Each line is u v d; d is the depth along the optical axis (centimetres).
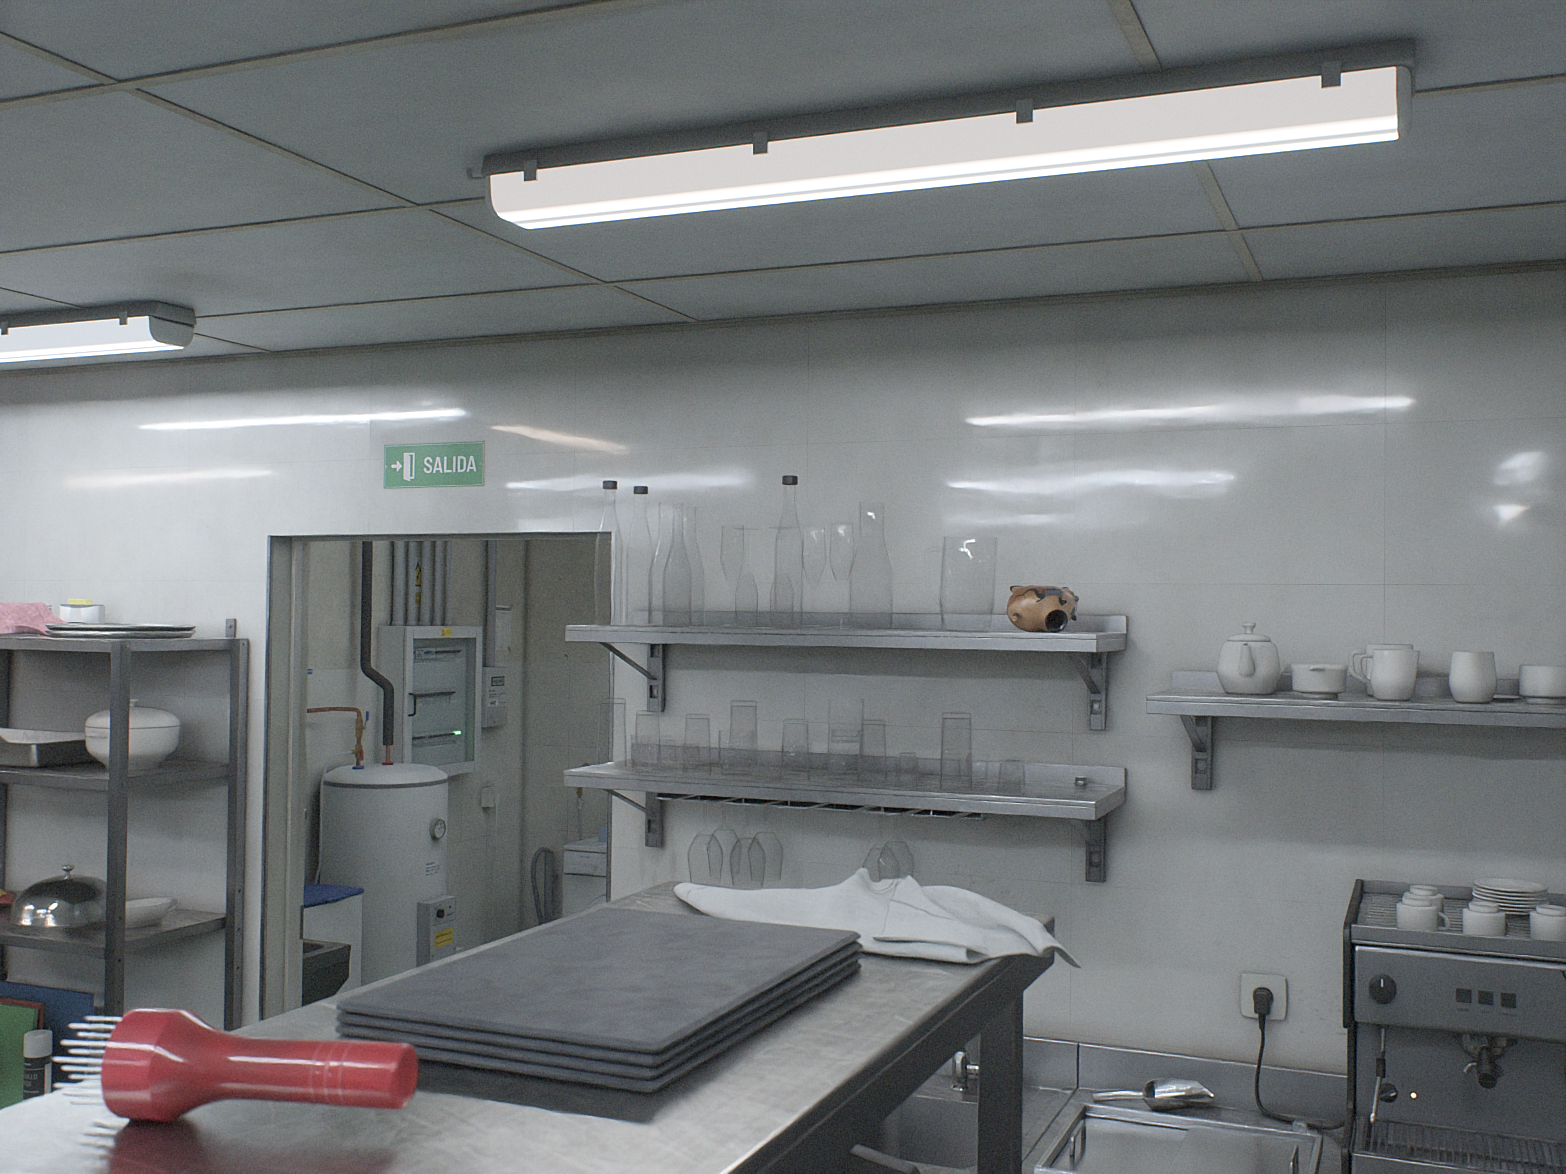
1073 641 281.6
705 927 102.7
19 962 427.4
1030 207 247.5
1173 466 306.2
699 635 311.6
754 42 177.4
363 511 384.3
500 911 709.2
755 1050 82.9
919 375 327.6
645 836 348.8
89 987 417.0
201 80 192.4
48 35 177.9
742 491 343.3
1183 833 303.9
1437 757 286.1
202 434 405.5
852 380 333.6
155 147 220.7
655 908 122.4
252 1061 68.9
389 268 297.3
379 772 573.9
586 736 713.5
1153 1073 302.7
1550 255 275.7
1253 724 299.1
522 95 196.6
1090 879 308.9
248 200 248.9
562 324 353.2
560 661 719.9
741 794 307.2
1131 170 226.4
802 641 302.7
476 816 691.0
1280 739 297.1
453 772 649.9
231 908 393.7
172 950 405.7
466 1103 73.4
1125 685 309.0
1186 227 259.0
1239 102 180.3
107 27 175.2
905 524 328.1
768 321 341.5
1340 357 294.3
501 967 90.5
